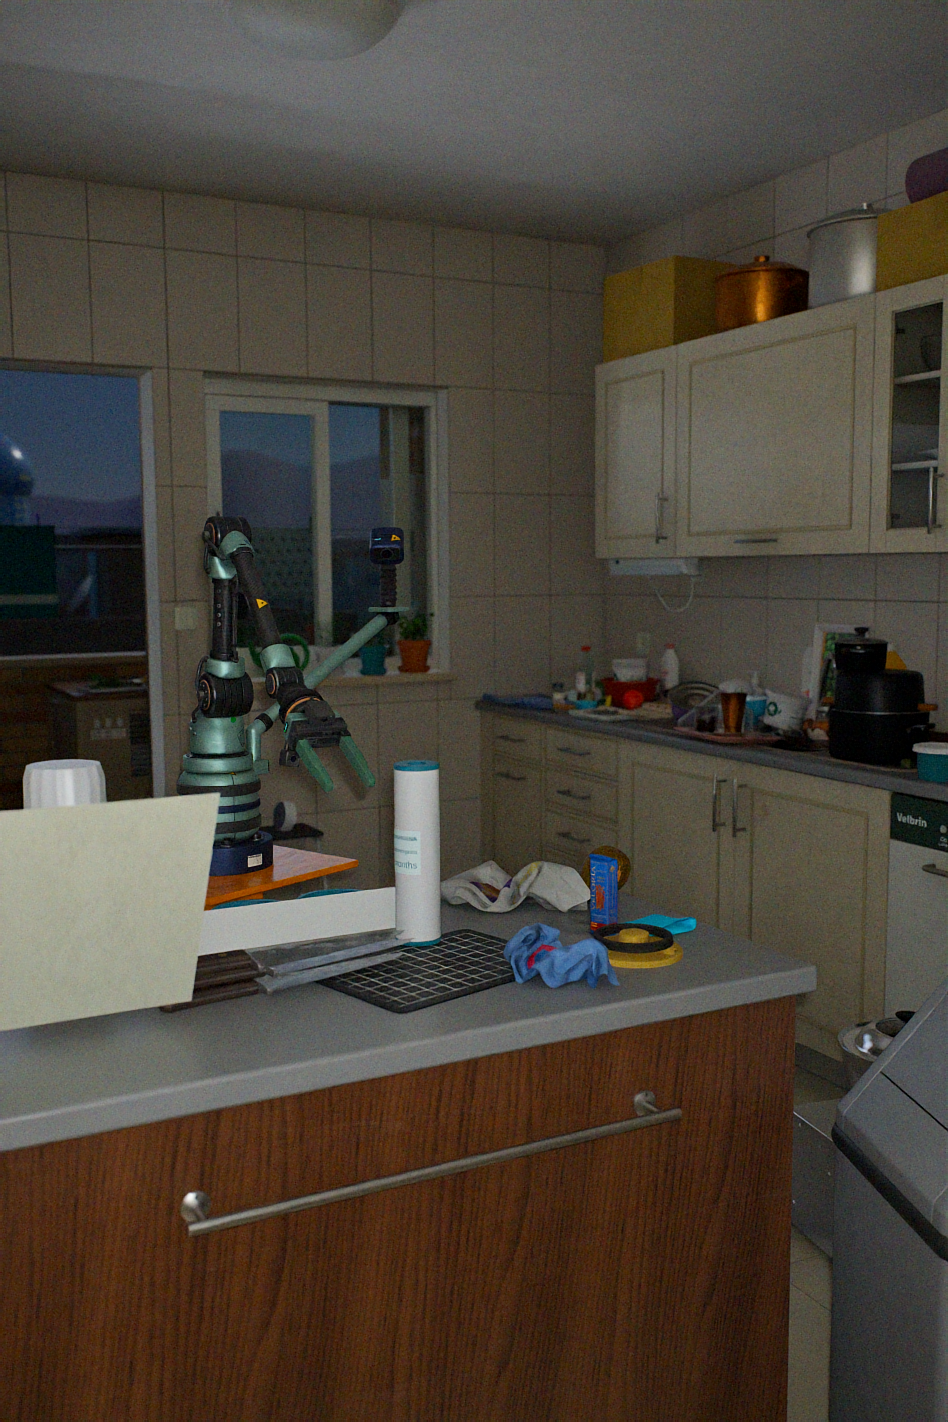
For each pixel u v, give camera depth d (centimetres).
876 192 395.4
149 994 149.0
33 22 308.6
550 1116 155.3
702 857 395.4
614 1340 162.9
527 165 420.4
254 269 462.0
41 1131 125.9
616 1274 162.1
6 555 588.4
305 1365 143.5
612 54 330.2
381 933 169.9
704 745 388.2
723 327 414.9
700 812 395.1
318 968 167.0
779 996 167.4
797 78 347.3
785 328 386.1
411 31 315.2
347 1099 142.8
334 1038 144.8
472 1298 152.7
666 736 405.7
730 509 413.3
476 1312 153.1
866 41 323.2
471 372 504.4
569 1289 159.0
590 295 525.3
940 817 311.4
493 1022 149.6
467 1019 150.6
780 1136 172.4
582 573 535.9
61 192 430.2
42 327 431.5
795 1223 279.9
